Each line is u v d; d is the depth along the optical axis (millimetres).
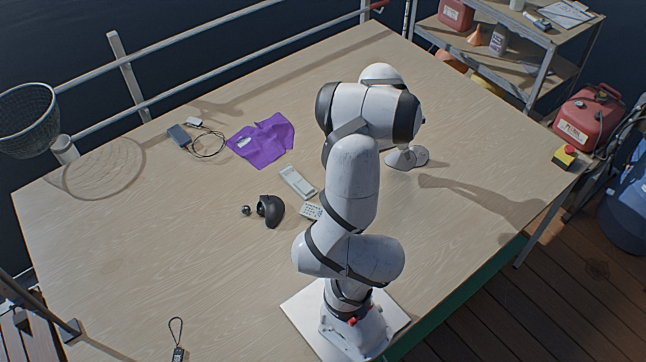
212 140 1712
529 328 2056
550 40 2028
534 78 2438
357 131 827
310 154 1651
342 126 827
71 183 1590
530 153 1631
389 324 1215
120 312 1262
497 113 1778
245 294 1296
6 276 946
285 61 2033
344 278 953
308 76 1955
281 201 1480
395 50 2073
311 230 949
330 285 1053
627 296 2130
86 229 1455
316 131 1729
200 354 1182
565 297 2148
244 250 1393
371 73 908
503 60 2550
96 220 1479
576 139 2177
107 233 1443
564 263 2273
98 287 1315
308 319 1231
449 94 1858
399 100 816
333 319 1139
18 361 1982
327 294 1080
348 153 797
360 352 1142
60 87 1633
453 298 1937
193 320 1246
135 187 1570
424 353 2004
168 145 1702
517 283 2212
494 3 2296
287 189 1547
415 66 1989
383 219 1457
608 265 2252
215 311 1263
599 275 2216
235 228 1447
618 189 2201
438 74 1949
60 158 1798
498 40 2505
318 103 862
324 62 2020
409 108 810
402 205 1491
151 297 1293
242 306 1272
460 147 1658
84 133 1828
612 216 2256
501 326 2070
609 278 2202
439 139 1687
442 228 1428
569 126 2176
